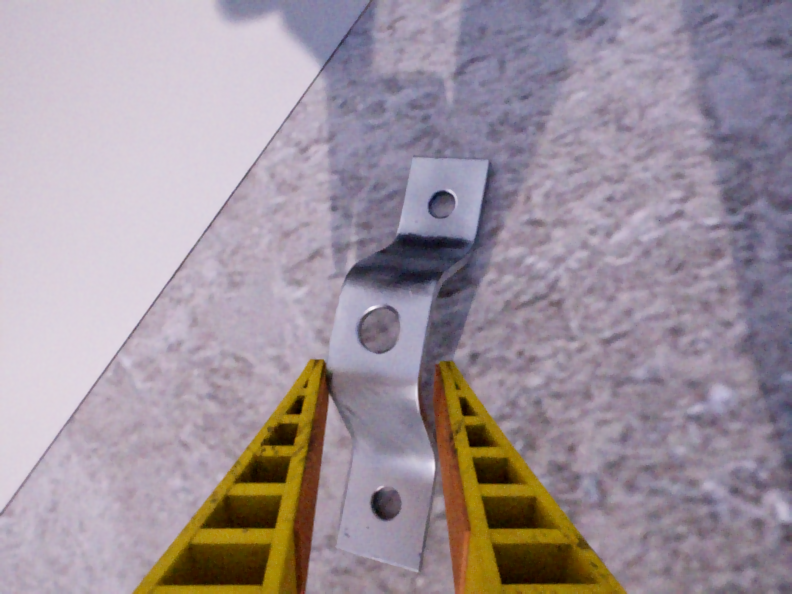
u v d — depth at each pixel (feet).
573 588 0.313
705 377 0.516
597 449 0.530
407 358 0.489
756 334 0.511
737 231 0.533
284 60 0.665
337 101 0.701
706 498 0.496
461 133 0.641
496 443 0.434
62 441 0.719
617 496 0.517
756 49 0.563
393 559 0.555
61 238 0.579
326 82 0.712
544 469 0.541
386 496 0.581
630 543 0.506
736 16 0.576
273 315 0.665
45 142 0.517
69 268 0.604
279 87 0.682
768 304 0.513
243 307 0.679
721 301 0.525
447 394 0.492
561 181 0.594
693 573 0.488
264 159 0.716
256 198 0.707
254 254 0.690
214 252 0.709
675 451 0.511
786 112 0.542
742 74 0.562
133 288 0.683
